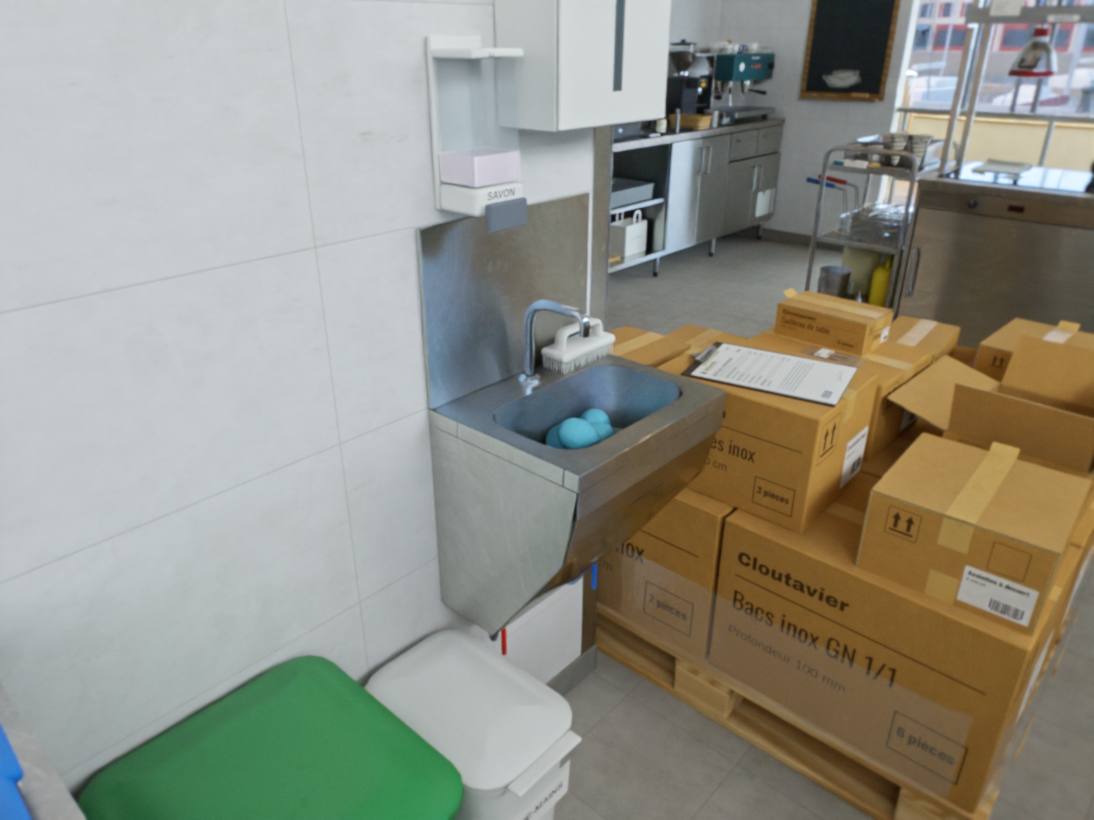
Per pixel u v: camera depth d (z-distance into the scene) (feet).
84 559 3.116
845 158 12.315
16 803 1.947
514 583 4.237
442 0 3.597
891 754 5.071
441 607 4.858
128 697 3.437
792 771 5.647
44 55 2.542
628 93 4.081
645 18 4.009
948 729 4.730
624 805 5.398
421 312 4.045
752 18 18.849
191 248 3.074
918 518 4.538
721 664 5.863
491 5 3.810
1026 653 4.258
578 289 4.890
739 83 18.150
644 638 6.293
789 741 5.798
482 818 3.878
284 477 3.711
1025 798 5.448
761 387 5.264
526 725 3.990
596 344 4.819
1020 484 4.726
